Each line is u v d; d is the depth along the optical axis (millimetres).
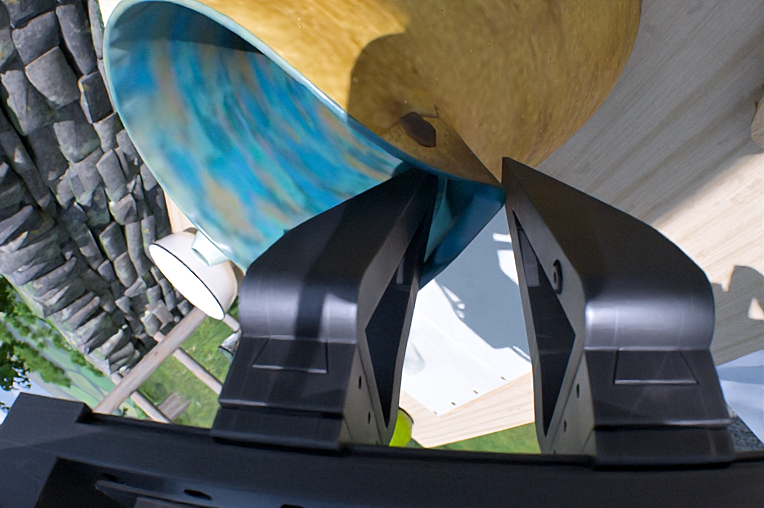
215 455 67
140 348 2946
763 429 574
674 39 215
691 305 66
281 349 78
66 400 77
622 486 57
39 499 65
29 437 72
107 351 2498
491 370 504
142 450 69
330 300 76
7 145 1169
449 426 753
